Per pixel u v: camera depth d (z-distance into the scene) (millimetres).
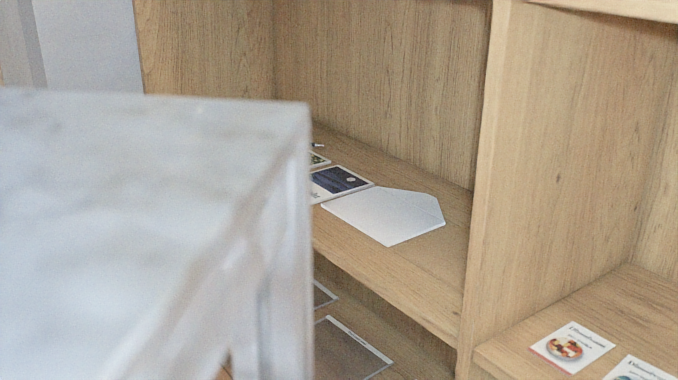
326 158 1188
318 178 1092
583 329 715
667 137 770
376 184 1081
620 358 672
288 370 363
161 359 170
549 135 637
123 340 155
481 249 633
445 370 1223
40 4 1206
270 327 361
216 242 207
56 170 252
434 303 761
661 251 813
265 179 260
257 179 249
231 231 221
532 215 669
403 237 901
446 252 863
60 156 265
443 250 868
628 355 674
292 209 319
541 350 681
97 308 167
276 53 1455
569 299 771
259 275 270
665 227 801
